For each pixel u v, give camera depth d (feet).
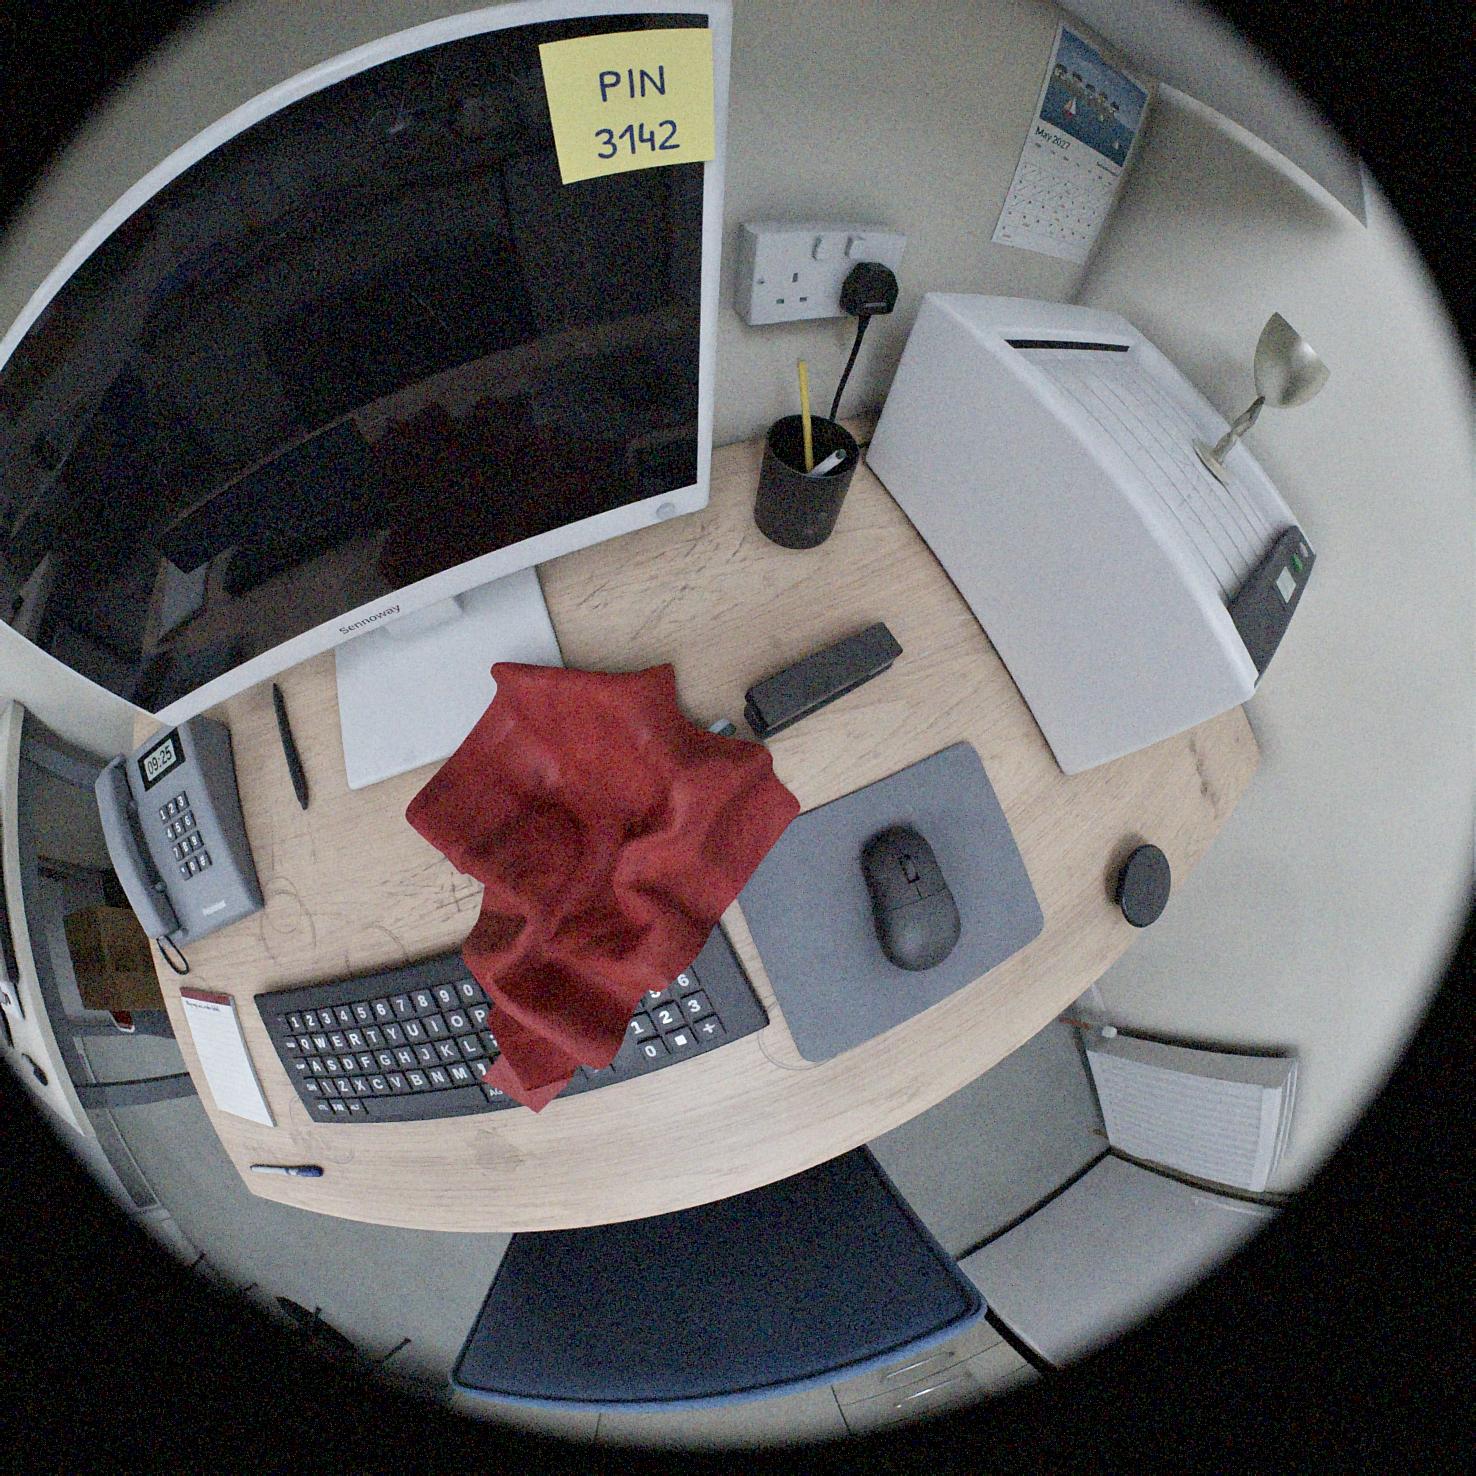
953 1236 1.638
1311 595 0.882
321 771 1.169
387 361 0.519
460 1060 0.826
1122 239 1.079
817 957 1.016
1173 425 1.074
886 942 0.961
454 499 0.792
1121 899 0.955
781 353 1.426
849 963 1.007
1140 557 0.777
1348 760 0.717
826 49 0.537
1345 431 0.528
